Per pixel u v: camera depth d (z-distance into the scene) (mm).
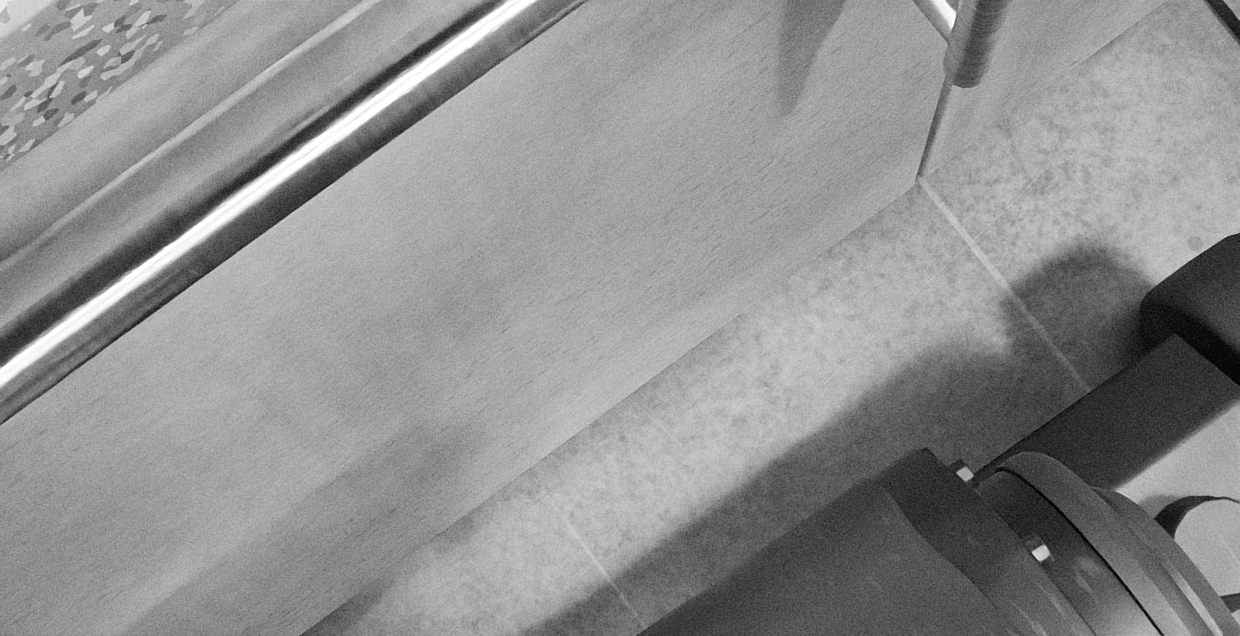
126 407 607
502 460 989
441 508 993
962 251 1208
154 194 497
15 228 465
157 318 564
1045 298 1202
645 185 753
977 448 1191
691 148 751
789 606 588
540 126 630
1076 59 1050
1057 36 977
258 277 587
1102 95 1219
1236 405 976
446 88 403
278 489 784
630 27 607
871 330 1203
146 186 490
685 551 1188
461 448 916
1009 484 615
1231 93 1217
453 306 729
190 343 596
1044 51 986
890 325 1203
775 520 1189
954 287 1205
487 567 1190
